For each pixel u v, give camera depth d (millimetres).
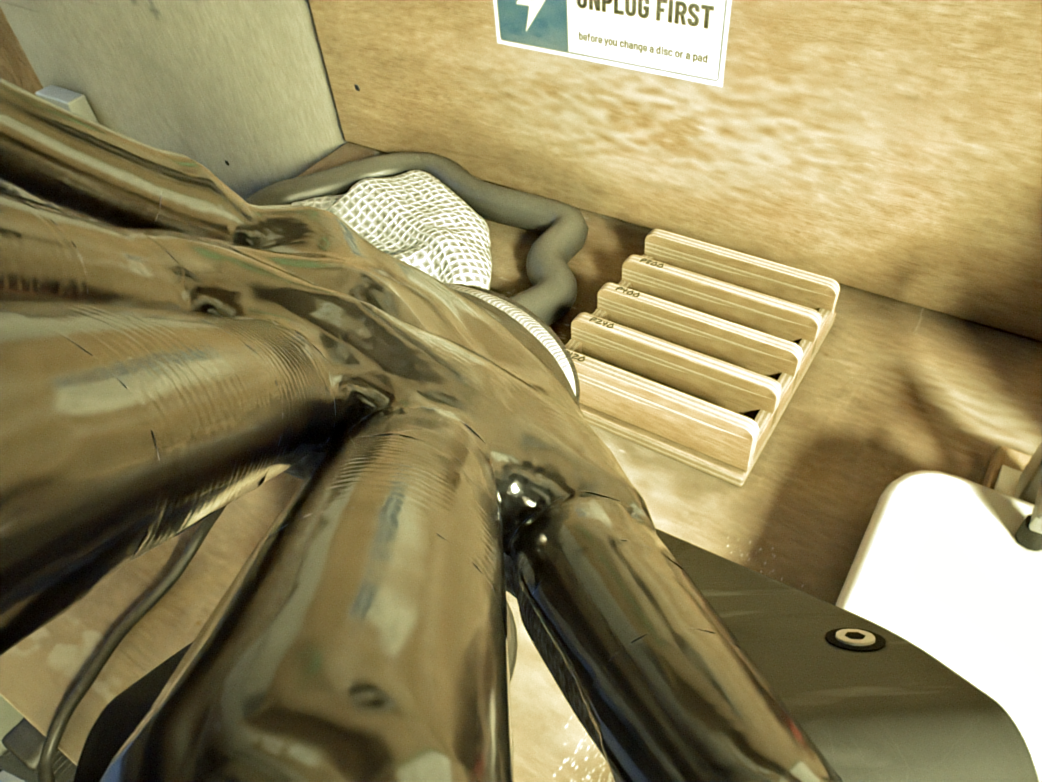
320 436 97
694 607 80
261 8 819
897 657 80
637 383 499
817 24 509
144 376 54
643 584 82
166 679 76
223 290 103
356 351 106
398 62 734
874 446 513
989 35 461
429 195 701
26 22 1104
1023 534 386
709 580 105
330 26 753
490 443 104
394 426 85
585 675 76
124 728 69
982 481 487
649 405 502
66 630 464
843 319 599
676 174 643
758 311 551
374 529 52
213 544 499
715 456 498
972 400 533
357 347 107
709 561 114
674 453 512
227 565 487
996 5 449
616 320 581
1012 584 377
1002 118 485
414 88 744
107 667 446
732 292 554
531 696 415
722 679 67
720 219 647
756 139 584
